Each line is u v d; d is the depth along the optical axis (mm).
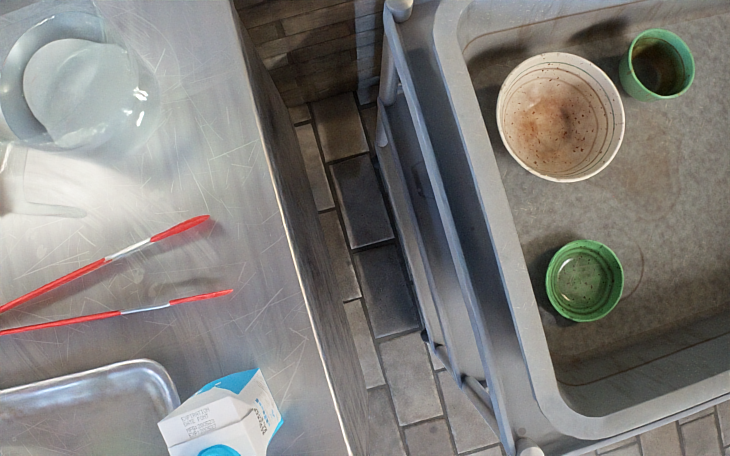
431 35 611
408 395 1429
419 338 1438
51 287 550
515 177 597
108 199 575
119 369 543
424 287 1292
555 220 594
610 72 602
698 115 599
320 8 948
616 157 597
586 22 572
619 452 1415
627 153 597
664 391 465
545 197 595
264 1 868
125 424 561
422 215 951
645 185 595
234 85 580
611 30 601
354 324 1441
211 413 429
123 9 586
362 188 1459
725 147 597
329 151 1464
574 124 591
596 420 460
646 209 594
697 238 591
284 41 1034
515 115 588
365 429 929
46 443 561
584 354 585
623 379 512
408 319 1439
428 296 1291
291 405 562
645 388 482
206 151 576
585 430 459
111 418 562
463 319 941
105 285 570
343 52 1175
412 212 929
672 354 528
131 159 577
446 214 579
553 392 462
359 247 1453
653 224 593
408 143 957
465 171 603
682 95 600
